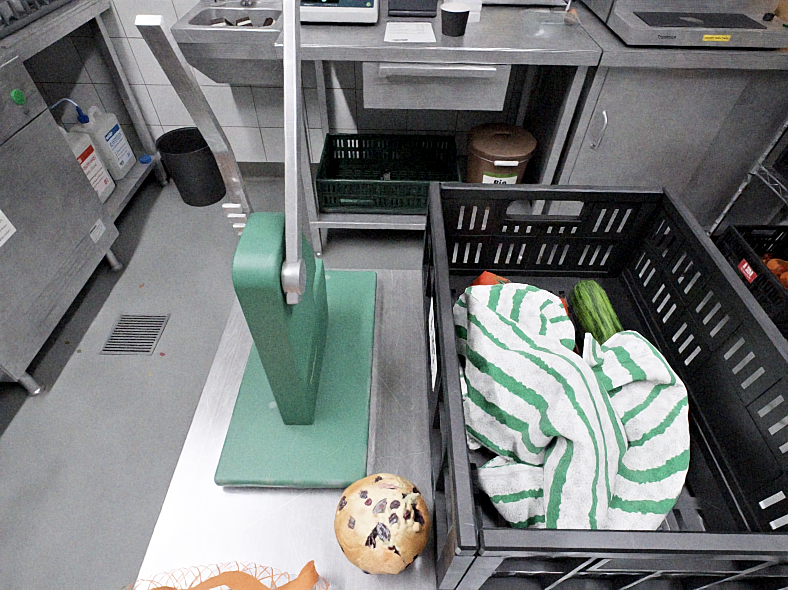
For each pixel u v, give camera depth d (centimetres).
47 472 132.5
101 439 139.8
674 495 39.7
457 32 138.0
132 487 129.9
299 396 41.7
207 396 50.8
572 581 36.9
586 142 158.1
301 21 145.1
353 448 44.5
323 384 49.6
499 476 40.0
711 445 44.5
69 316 174.1
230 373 52.9
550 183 170.4
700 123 152.5
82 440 139.5
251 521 41.8
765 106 150.1
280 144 228.4
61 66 201.1
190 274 191.2
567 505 35.4
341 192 182.5
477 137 179.6
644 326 56.6
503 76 138.8
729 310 42.8
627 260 61.0
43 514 124.5
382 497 36.6
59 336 167.3
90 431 141.6
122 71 196.8
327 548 40.3
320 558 39.7
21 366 137.7
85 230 165.2
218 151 30.2
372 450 46.7
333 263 197.5
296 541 40.7
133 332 168.7
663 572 32.1
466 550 26.4
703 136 156.0
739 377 41.4
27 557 117.2
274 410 47.3
